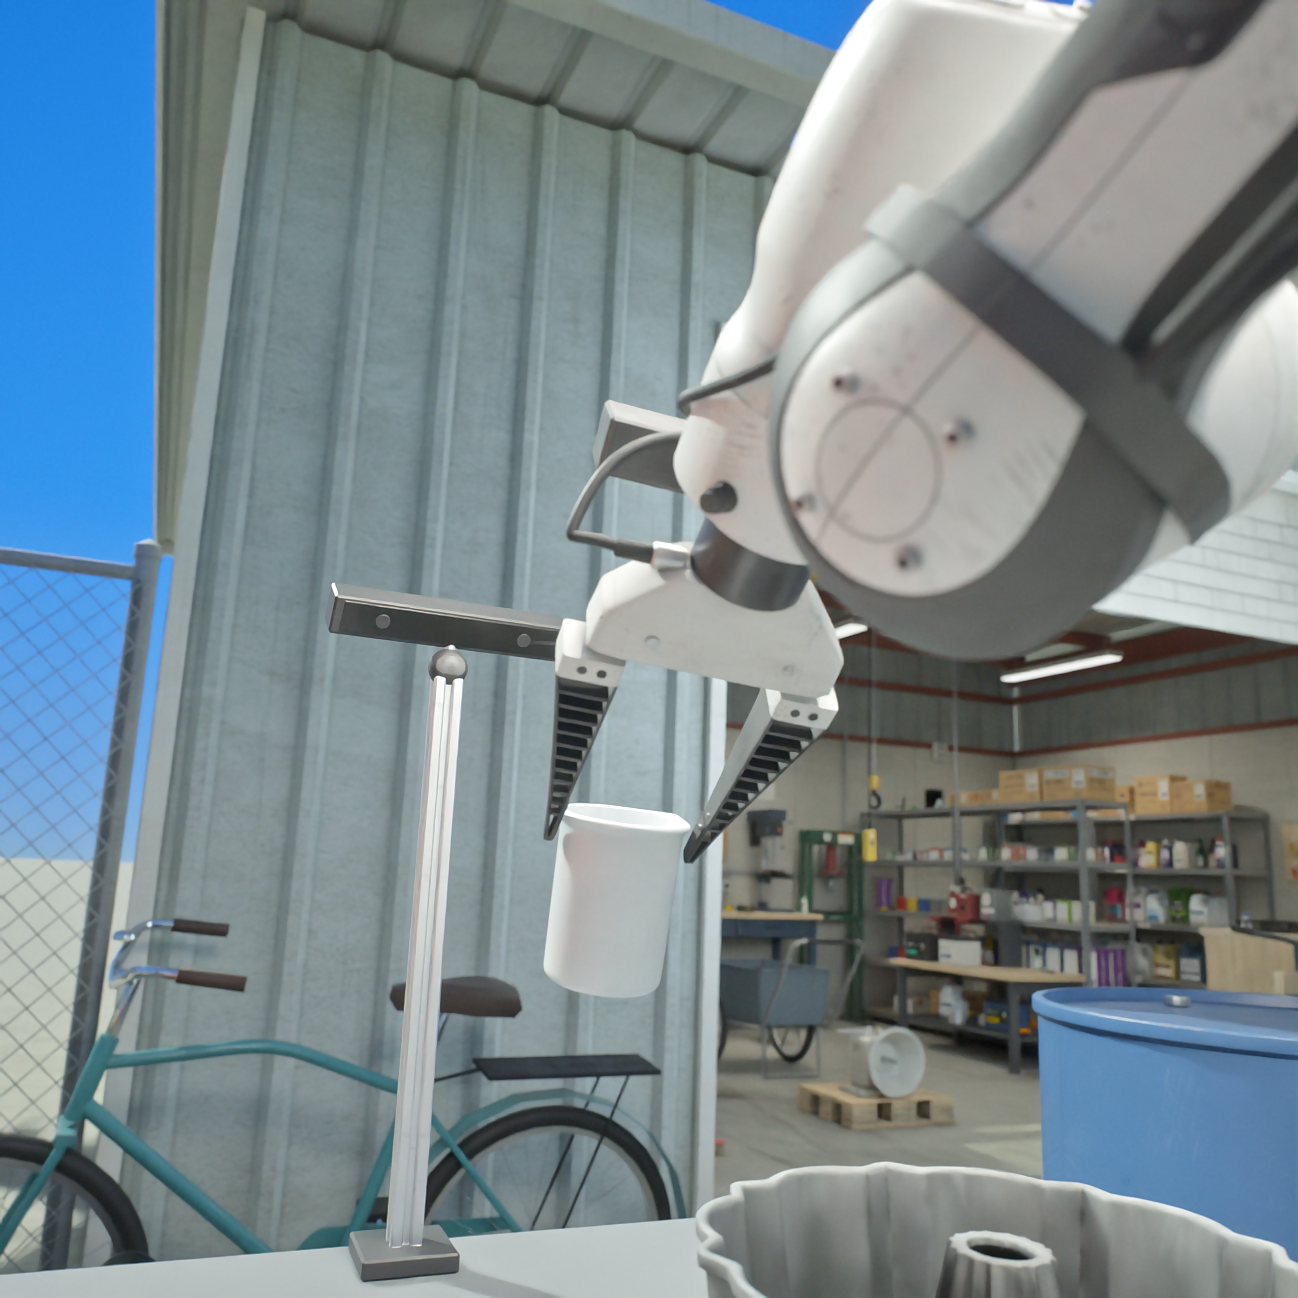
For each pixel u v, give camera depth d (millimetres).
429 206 3115
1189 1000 1537
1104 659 8703
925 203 233
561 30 3089
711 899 3074
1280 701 8426
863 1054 5599
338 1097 2630
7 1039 6868
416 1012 722
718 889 3088
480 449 3054
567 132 3341
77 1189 2059
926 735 10594
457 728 765
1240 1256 497
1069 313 209
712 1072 2990
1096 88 208
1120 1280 541
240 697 2692
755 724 505
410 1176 708
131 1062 2105
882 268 242
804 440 254
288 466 2833
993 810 8936
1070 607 242
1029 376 220
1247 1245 496
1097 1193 562
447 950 2791
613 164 3383
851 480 245
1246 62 192
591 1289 670
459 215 3119
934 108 301
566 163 3321
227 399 2799
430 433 2986
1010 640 254
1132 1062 1199
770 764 516
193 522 2685
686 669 460
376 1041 2677
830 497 251
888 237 238
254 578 2752
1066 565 233
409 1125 709
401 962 2716
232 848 2628
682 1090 2980
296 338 2897
